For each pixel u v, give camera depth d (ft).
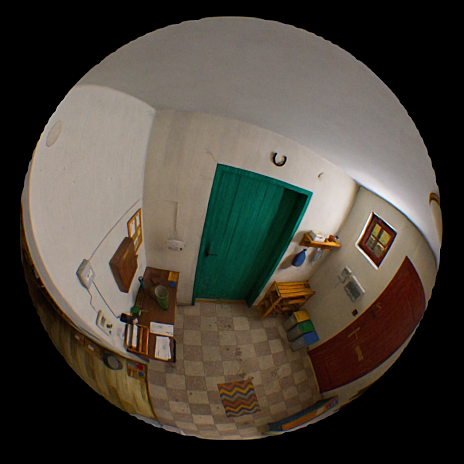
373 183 2.667
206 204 4.283
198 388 3.032
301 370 4.127
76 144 0.703
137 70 0.494
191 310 6.653
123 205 2.729
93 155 1.194
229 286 7.176
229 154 3.636
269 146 3.617
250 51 0.398
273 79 0.801
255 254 6.256
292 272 6.554
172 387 2.696
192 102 2.099
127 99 1.261
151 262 5.125
